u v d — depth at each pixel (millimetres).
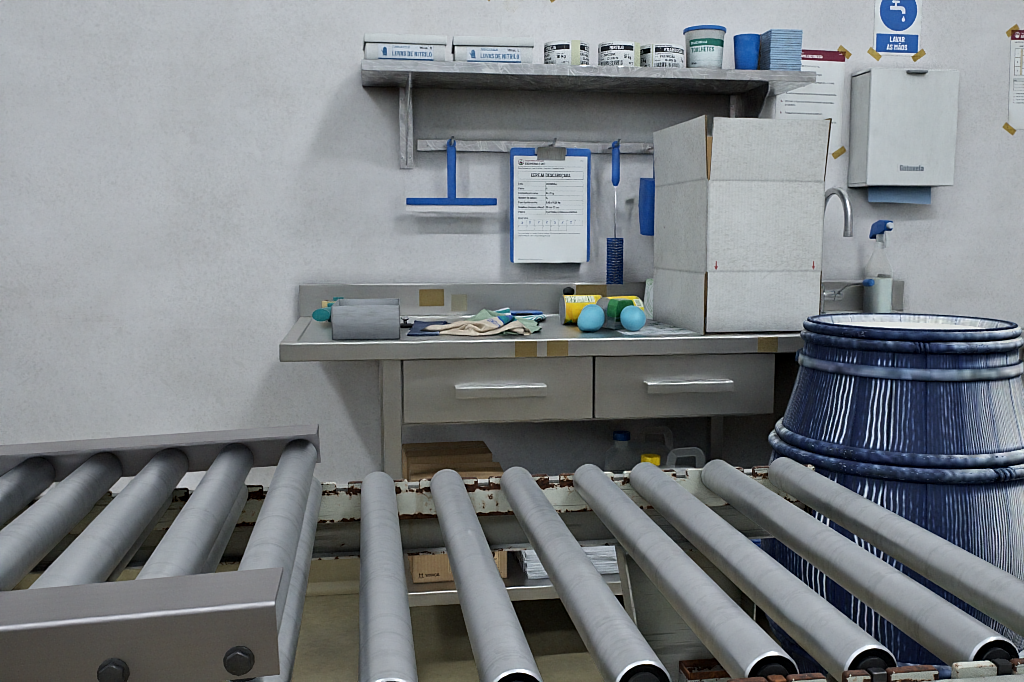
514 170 2702
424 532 1202
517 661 639
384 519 960
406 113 2614
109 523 825
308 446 1112
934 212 2969
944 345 1698
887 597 786
